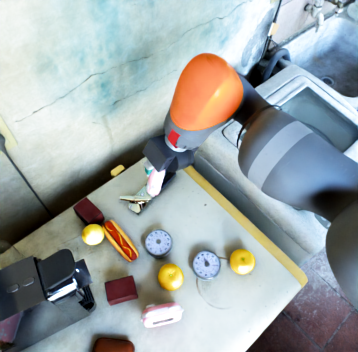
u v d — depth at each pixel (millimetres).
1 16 653
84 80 900
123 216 1018
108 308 871
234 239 989
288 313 1733
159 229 971
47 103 865
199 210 1038
